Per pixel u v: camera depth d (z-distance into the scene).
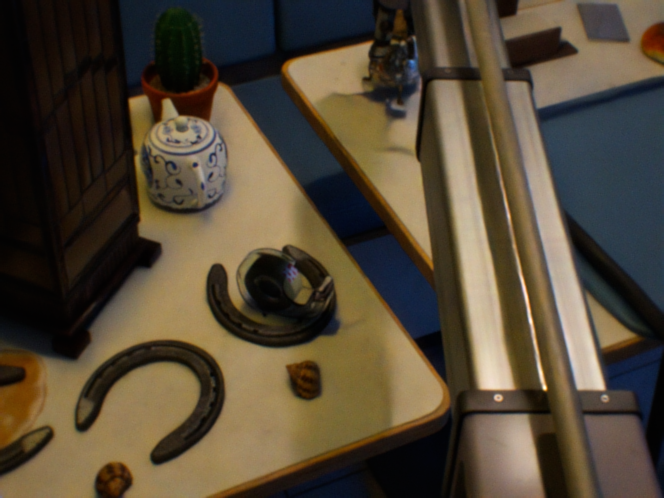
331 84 1.473
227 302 1.158
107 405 1.062
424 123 0.835
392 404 1.076
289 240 1.244
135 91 1.956
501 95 0.744
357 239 1.788
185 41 1.291
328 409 1.068
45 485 0.992
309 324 1.139
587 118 1.418
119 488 0.970
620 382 2.099
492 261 0.678
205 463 1.017
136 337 1.128
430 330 2.042
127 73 1.882
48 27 0.918
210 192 1.258
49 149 0.972
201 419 1.045
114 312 1.152
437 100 0.802
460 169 0.744
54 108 0.961
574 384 0.562
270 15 1.944
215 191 1.264
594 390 0.592
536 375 0.612
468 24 0.896
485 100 0.804
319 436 1.044
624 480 0.552
